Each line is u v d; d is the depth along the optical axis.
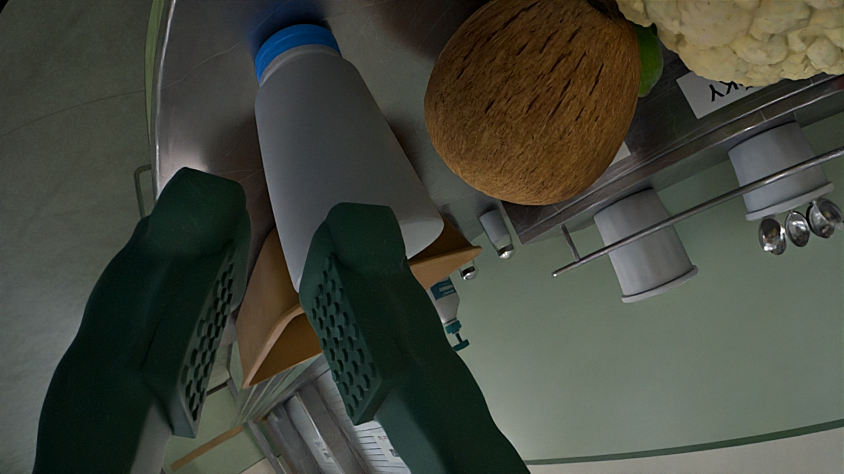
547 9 0.105
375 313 0.061
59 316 0.713
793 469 0.549
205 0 0.053
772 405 0.534
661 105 0.290
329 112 0.091
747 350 0.526
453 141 0.141
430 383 0.062
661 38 0.122
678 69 0.266
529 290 0.706
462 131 0.135
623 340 0.641
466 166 0.150
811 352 0.468
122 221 0.731
